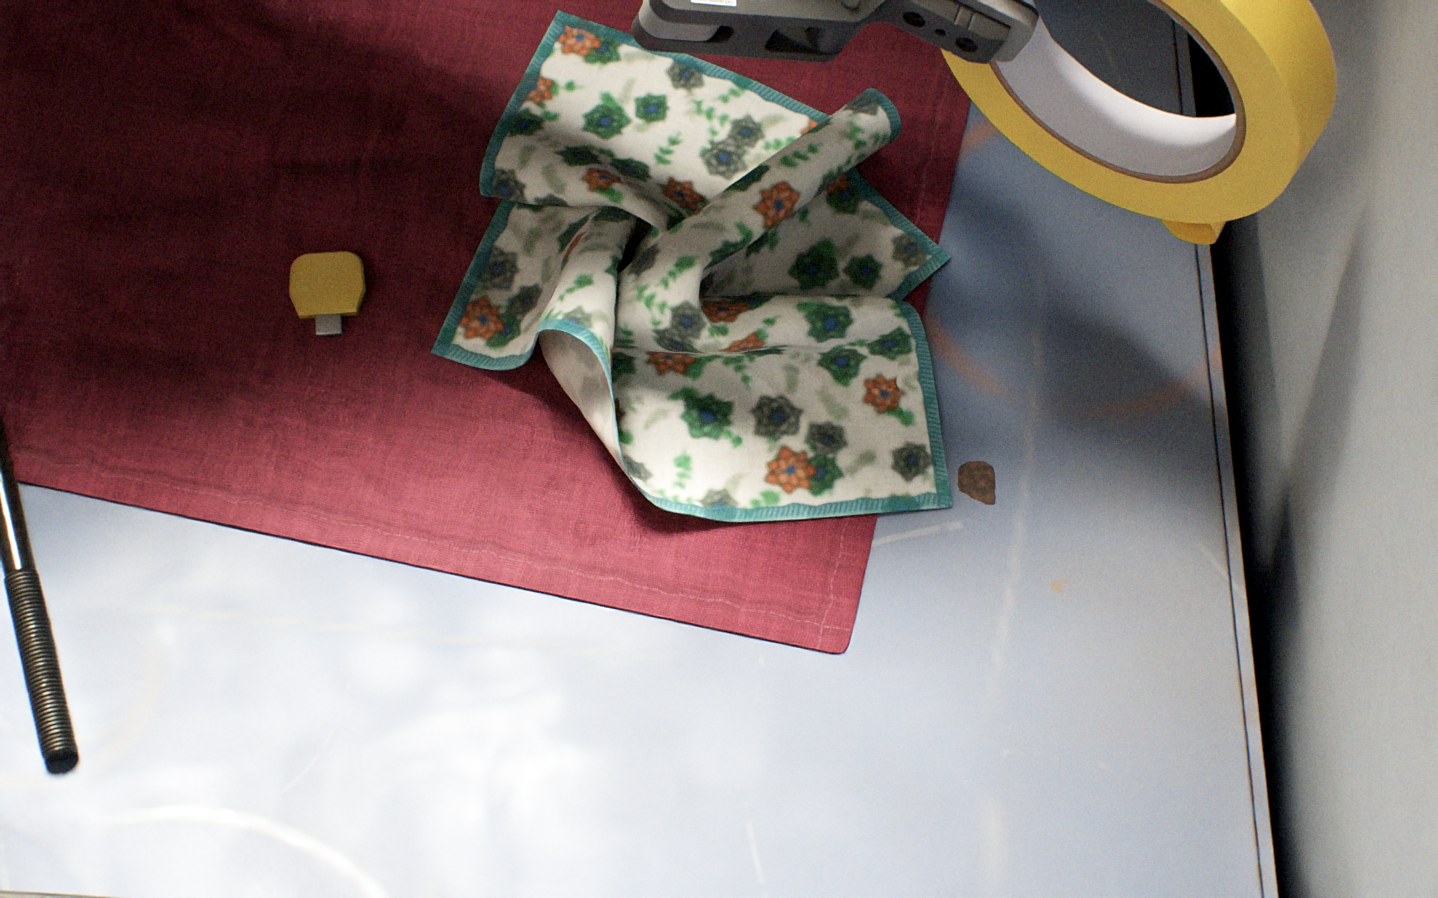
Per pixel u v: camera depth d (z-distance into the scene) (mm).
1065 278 991
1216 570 949
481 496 956
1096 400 973
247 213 997
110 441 963
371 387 971
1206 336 983
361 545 949
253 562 948
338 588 944
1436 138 782
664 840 912
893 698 931
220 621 940
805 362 967
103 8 1029
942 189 1003
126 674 932
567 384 962
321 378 973
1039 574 948
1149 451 966
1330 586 919
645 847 911
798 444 963
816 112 1013
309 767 920
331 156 1006
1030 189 1005
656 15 820
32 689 920
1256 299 1025
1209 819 916
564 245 984
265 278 987
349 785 918
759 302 954
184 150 1007
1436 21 780
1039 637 940
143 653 935
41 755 915
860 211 998
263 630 939
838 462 961
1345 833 906
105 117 1012
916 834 913
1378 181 847
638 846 911
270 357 976
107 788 917
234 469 959
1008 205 1003
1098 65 1025
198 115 1013
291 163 1005
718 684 932
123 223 995
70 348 976
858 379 969
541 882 906
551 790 918
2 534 937
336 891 904
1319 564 934
